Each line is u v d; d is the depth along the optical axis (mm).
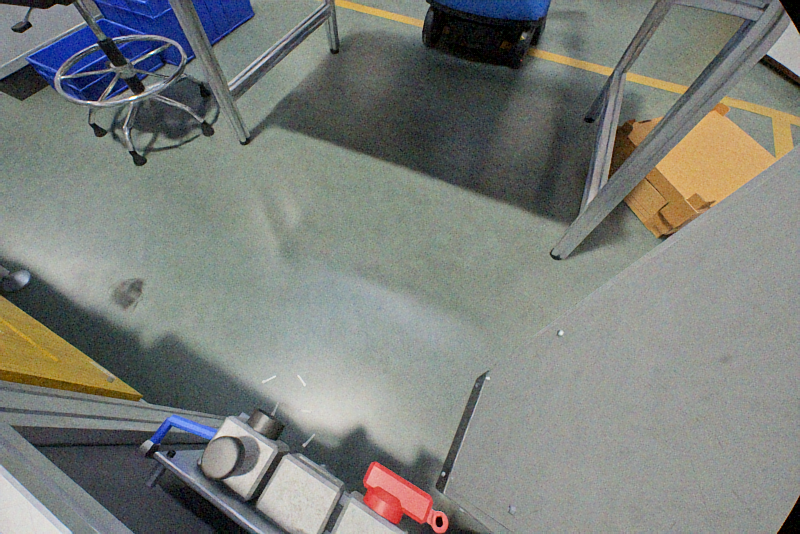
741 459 151
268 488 331
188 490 352
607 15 1854
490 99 1483
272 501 326
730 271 206
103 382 435
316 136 1369
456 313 978
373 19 1858
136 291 1024
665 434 199
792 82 1535
